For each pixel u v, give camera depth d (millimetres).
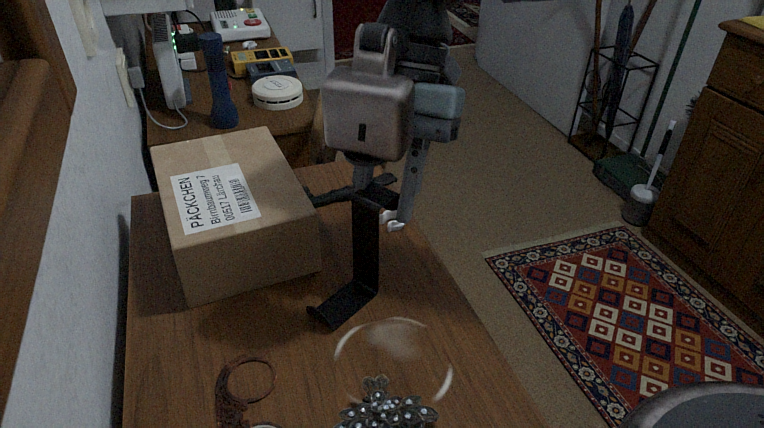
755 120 1556
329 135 433
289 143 1087
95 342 480
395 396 446
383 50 403
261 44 1413
